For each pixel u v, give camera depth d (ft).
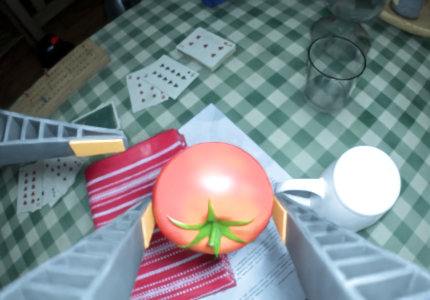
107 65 1.676
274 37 1.592
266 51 1.554
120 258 0.277
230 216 0.382
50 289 0.195
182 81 1.533
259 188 0.390
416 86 1.352
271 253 1.127
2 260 1.238
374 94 1.363
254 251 1.139
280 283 1.072
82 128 0.416
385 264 0.238
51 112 1.577
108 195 1.268
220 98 1.460
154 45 1.687
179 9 1.806
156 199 0.398
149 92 1.533
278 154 1.299
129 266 0.305
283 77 1.467
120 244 0.288
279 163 1.281
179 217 0.380
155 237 1.177
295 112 1.375
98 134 0.430
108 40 1.778
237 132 1.368
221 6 1.765
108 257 0.258
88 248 0.294
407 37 1.500
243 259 1.131
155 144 1.327
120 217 0.370
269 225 1.175
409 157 1.204
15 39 5.309
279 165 1.277
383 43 1.496
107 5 2.591
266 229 1.170
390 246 1.062
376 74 1.411
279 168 1.270
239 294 1.075
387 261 0.237
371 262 0.236
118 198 1.265
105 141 0.420
